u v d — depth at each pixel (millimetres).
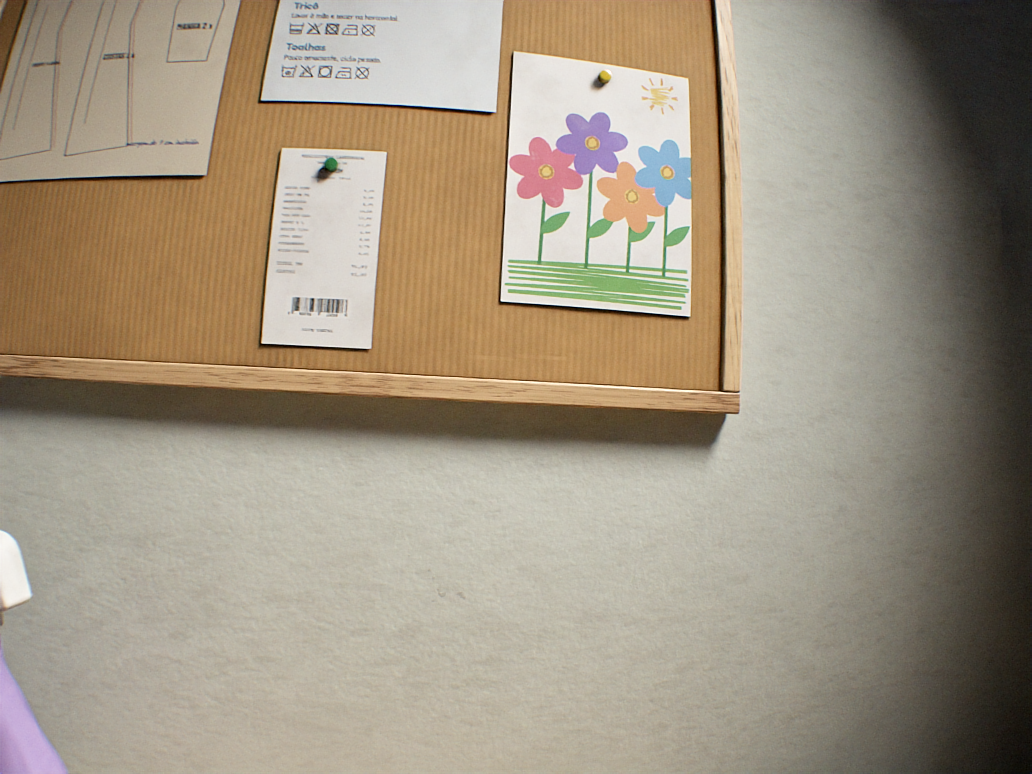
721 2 417
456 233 391
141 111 361
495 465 405
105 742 363
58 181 354
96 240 358
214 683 377
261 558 383
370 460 395
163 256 365
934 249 459
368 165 382
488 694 402
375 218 383
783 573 434
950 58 471
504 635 404
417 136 388
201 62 367
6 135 346
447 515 401
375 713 391
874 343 447
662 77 411
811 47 447
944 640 458
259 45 374
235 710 378
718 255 416
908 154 458
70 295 355
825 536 439
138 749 366
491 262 394
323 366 379
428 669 397
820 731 439
